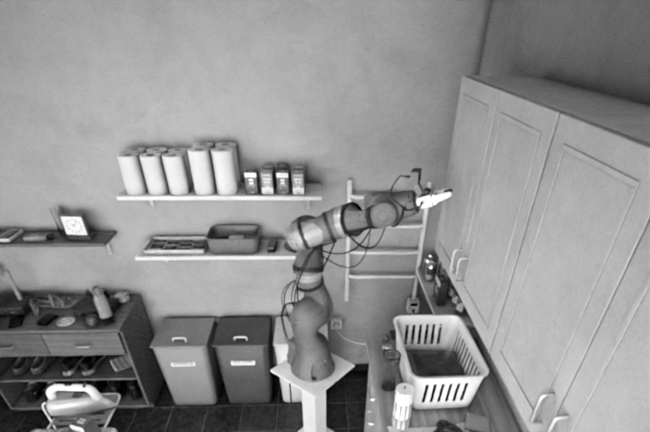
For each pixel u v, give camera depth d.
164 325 2.956
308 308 2.043
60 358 3.030
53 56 2.083
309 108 2.304
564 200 0.952
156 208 2.580
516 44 1.820
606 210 0.813
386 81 2.249
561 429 0.983
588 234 0.870
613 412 0.805
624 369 0.773
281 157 2.450
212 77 2.184
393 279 3.003
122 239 2.685
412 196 1.632
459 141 1.642
